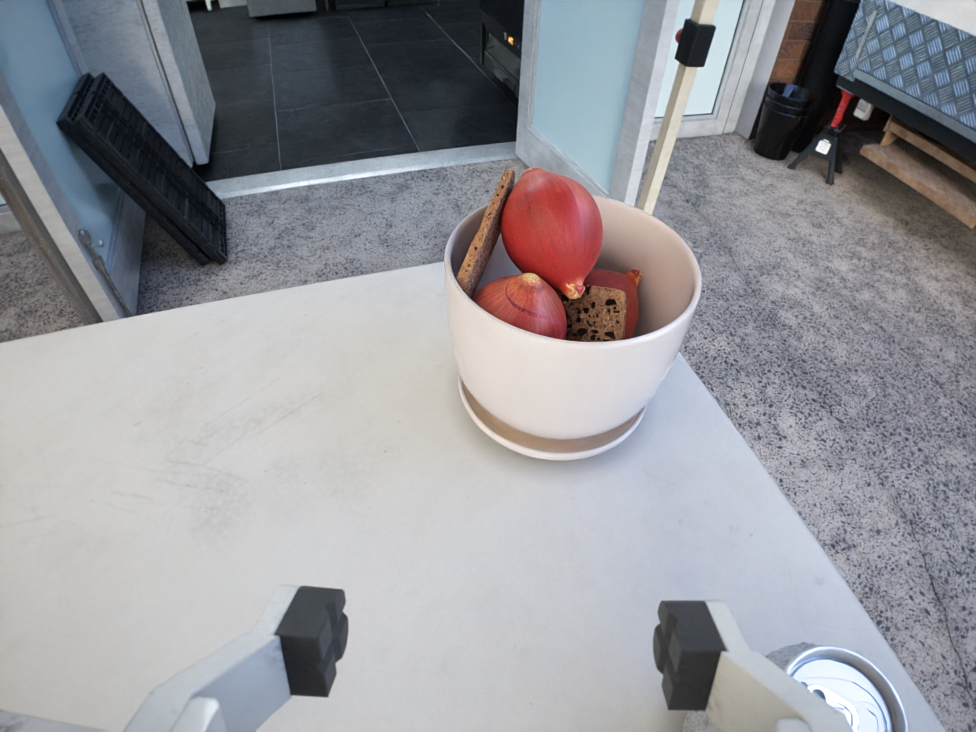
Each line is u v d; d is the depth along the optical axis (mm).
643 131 1551
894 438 1367
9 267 1702
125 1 1658
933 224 2179
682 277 375
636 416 424
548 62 1918
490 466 405
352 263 1773
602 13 1558
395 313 517
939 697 928
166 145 1735
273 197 2044
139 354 466
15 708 271
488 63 2916
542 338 298
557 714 293
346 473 395
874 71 1979
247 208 1985
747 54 2382
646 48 1412
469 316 321
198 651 304
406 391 452
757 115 2545
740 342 1595
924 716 290
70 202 1286
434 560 353
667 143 1023
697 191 2223
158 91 1893
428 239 1885
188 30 2179
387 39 3503
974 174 1787
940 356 1598
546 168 2134
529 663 312
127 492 373
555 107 1968
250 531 360
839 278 1852
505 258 438
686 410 451
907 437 1370
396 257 1805
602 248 436
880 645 321
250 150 2314
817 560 361
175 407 428
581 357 302
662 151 1034
